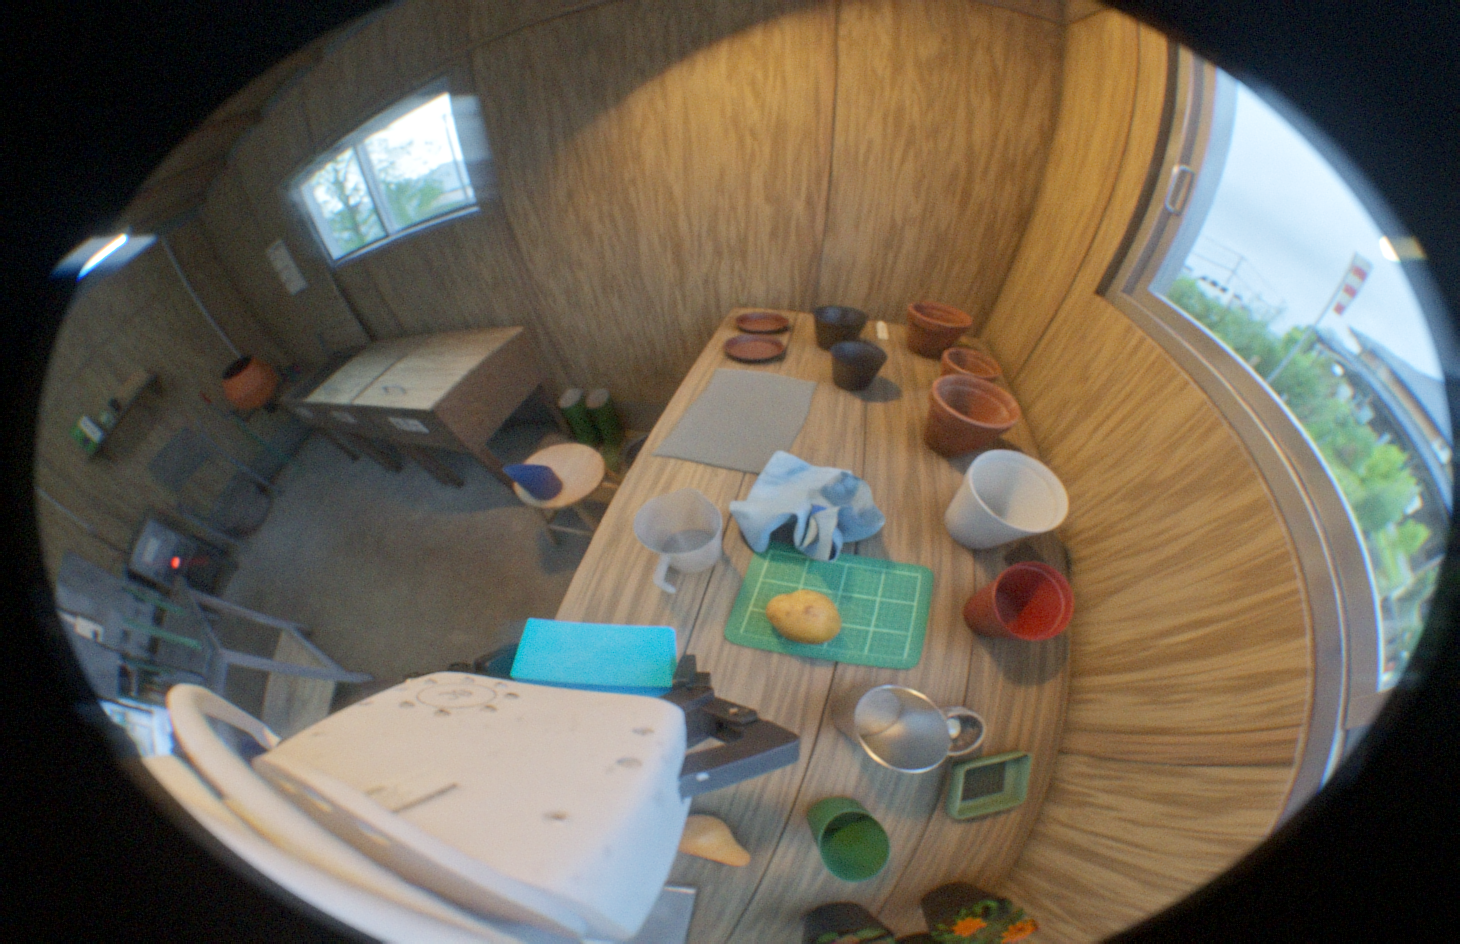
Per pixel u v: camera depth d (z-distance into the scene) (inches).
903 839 8.21
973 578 18.19
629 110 17.76
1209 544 8.28
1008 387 29.53
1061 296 20.34
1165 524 11.26
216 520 43.45
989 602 13.88
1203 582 7.98
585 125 19.20
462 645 42.36
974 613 15.43
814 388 28.69
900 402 27.67
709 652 16.16
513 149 21.09
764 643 16.33
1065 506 15.45
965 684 14.22
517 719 2.81
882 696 14.17
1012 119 12.20
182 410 28.65
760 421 26.13
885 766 11.64
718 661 15.85
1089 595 15.25
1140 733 6.68
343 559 49.95
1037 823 6.98
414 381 38.74
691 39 9.02
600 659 6.18
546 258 36.72
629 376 56.41
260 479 52.63
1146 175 6.76
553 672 5.58
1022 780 9.10
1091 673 12.16
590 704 3.62
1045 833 5.85
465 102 12.70
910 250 29.84
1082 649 13.82
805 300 38.63
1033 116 10.90
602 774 2.08
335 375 44.22
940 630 16.37
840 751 12.45
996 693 13.61
